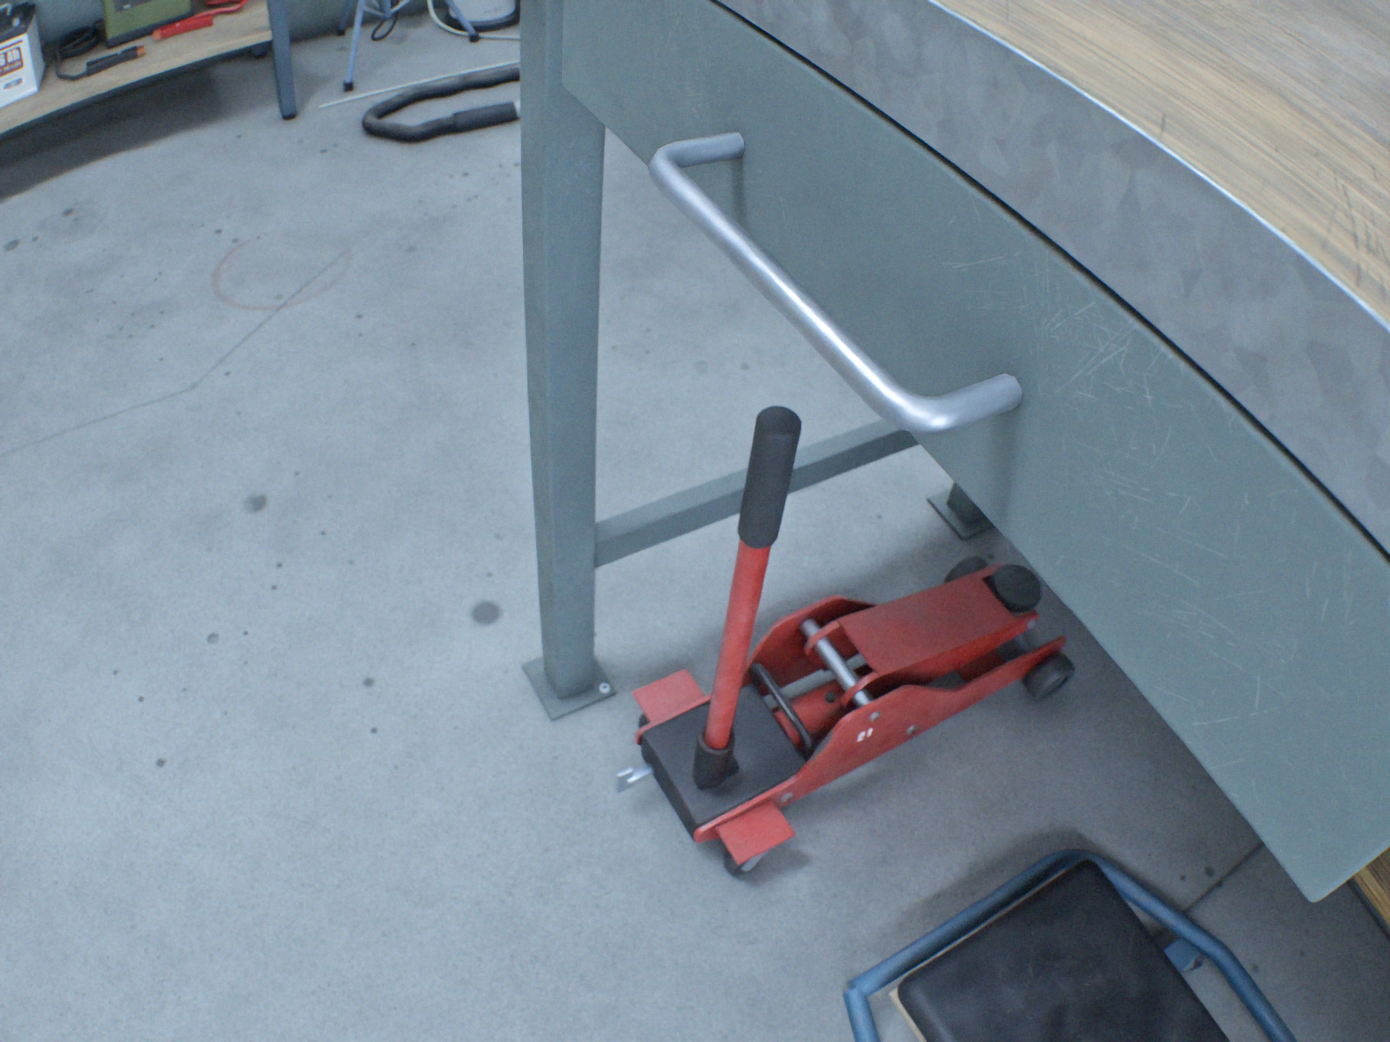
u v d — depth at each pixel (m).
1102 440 0.247
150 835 0.947
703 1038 0.886
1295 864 0.224
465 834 1.001
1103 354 0.237
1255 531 0.211
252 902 0.920
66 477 1.256
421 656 1.137
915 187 0.276
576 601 0.993
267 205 1.724
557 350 0.748
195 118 1.959
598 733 1.095
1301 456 0.192
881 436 1.093
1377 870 0.561
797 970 0.939
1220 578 0.225
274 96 2.030
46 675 1.051
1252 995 0.850
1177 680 0.248
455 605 1.188
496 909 0.952
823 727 1.042
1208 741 0.243
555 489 0.859
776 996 0.920
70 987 0.816
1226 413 0.209
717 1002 0.911
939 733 1.132
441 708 1.095
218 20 1.833
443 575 1.215
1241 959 0.958
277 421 1.360
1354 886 1.017
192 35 1.780
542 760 1.067
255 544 1.216
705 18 0.337
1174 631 0.244
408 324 1.519
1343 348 0.174
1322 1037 0.889
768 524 0.672
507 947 0.928
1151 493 0.237
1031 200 0.238
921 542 1.320
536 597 1.207
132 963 0.851
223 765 1.015
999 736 1.135
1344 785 0.204
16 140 1.922
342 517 1.258
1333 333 0.175
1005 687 1.181
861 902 0.992
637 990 0.913
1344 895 1.009
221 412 1.363
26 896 0.869
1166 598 0.243
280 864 0.952
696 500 1.007
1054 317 0.247
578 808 1.035
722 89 0.345
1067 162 0.223
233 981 0.861
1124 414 0.237
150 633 1.112
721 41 0.334
